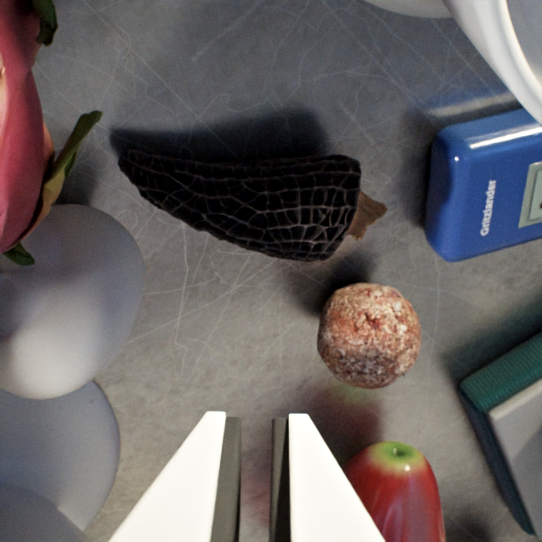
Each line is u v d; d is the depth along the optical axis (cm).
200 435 9.6
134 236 23.2
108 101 20.7
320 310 27.4
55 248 19.2
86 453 26.6
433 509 30.0
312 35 21.6
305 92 22.5
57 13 19.0
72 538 21.5
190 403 27.7
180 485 8.5
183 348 26.2
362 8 21.7
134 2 19.5
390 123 24.1
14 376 19.1
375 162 24.7
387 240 26.7
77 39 19.5
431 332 30.0
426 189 26.1
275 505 8.5
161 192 21.5
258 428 29.6
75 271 18.8
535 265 30.0
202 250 24.3
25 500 23.5
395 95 23.6
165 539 7.6
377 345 24.8
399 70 23.2
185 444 9.4
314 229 22.0
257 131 22.7
